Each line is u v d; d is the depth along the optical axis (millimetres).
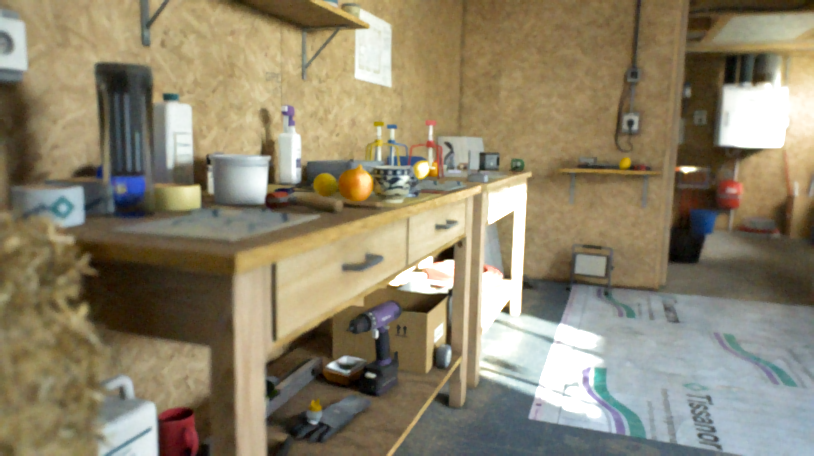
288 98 2037
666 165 3799
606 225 3971
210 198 1432
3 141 1103
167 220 1011
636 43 3748
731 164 6779
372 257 1205
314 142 2233
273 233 927
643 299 3697
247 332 825
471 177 2256
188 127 1382
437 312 1998
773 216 6719
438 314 2012
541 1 3934
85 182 1088
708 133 6835
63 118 1219
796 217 6396
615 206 3937
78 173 1261
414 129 3314
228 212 1141
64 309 715
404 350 1936
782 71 6518
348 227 1064
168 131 1327
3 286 667
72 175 1248
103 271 957
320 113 2262
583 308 3464
